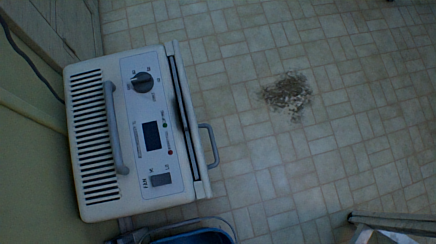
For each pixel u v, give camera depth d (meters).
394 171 1.012
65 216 0.522
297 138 1.027
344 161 1.015
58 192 0.521
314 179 0.997
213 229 0.707
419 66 1.117
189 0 1.139
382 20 1.159
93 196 0.493
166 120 0.528
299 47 1.108
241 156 1.006
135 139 0.519
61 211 0.512
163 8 1.127
